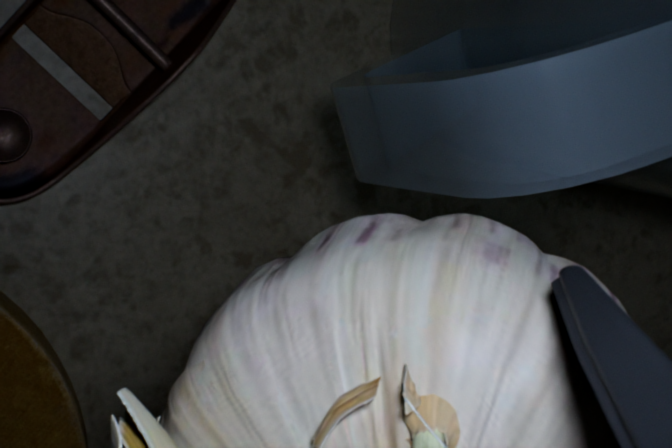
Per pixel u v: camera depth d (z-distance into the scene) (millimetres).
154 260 334
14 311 298
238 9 335
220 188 339
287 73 343
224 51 335
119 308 332
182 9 325
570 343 103
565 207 385
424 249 109
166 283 336
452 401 101
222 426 109
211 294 342
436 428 99
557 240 386
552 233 385
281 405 106
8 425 296
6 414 296
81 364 330
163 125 331
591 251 391
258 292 113
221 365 110
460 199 370
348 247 112
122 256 330
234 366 109
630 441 77
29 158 314
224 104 337
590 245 391
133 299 333
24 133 307
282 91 343
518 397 101
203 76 333
